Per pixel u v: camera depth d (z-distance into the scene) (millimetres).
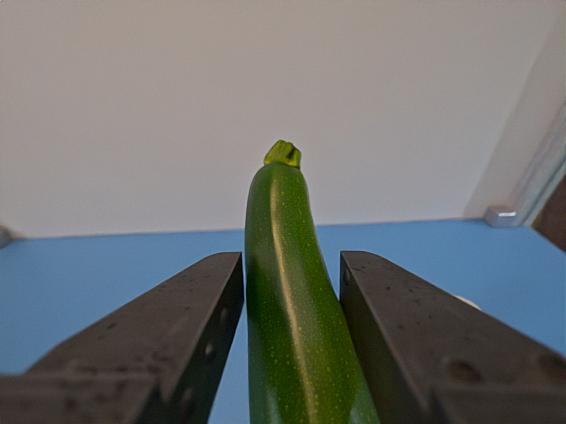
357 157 503
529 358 50
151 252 549
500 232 548
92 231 603
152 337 60
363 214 583
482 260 485
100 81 420
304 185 129
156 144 483
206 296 77
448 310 66
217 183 532
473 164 514
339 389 79
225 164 508
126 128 465
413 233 559
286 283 98
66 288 478
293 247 107
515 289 429
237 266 103
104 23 376
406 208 575
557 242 736
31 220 582
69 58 401
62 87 424
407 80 424
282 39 390
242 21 376
